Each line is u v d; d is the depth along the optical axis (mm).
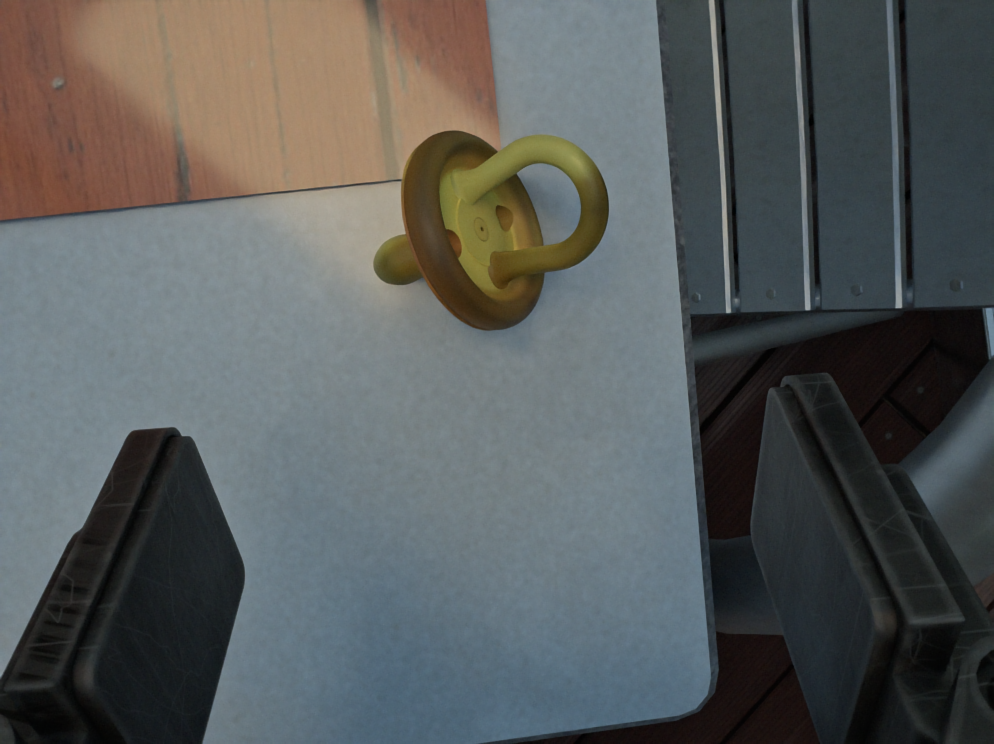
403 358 201
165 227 194
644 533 210
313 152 192
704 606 213
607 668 214
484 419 204
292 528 204
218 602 118
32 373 196
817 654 100
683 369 206
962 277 474
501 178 172
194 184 191
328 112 191
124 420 198
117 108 188
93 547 95
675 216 202
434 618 209
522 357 203
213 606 116
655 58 197
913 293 500
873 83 503
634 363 205
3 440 197
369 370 201
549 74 196
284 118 191
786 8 540
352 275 198
